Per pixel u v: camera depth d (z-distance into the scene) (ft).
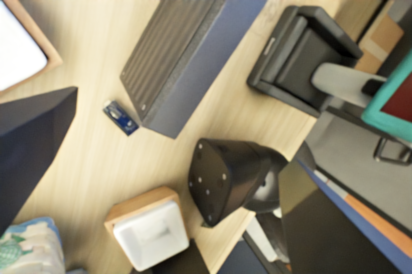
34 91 0.648
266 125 1.147
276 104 1.097
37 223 0.826
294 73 0.867
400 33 3.822
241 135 1.109
